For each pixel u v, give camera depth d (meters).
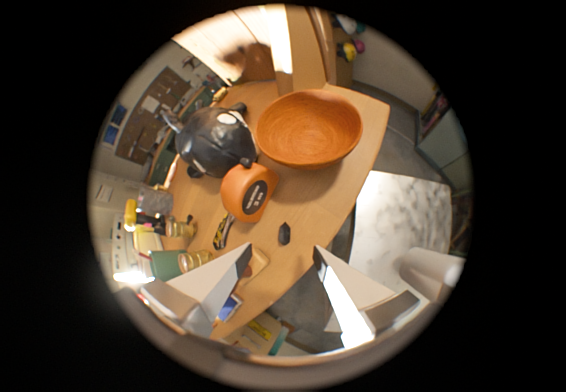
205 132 0.112
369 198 0.213
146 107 0.620
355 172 0.124
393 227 0.180
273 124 0.138
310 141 0.142
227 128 0.120
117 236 0.253
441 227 0.108
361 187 0.120
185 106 0.963
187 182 0.248
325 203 0.131
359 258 0.197
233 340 0.507
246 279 0.125
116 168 0.581
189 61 0.582
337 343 0.585
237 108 0.182
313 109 0.129
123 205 0.464
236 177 0.105
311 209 0.135
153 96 0.606
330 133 0.131
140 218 0.198
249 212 0.123
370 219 0.205
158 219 0.270
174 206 0.262
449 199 0.099
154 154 1.152
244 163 0.104
